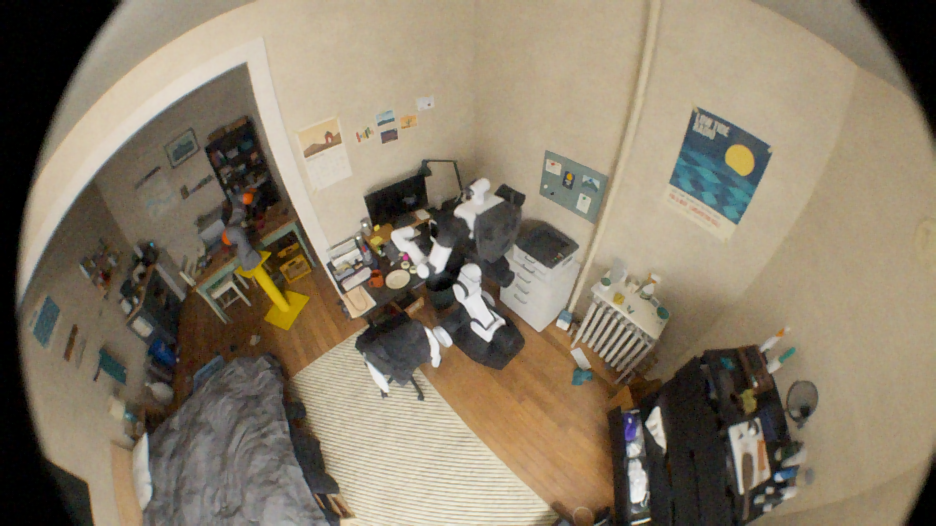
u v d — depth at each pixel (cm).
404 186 185.5
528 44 126.2
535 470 168.5
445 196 241.7
